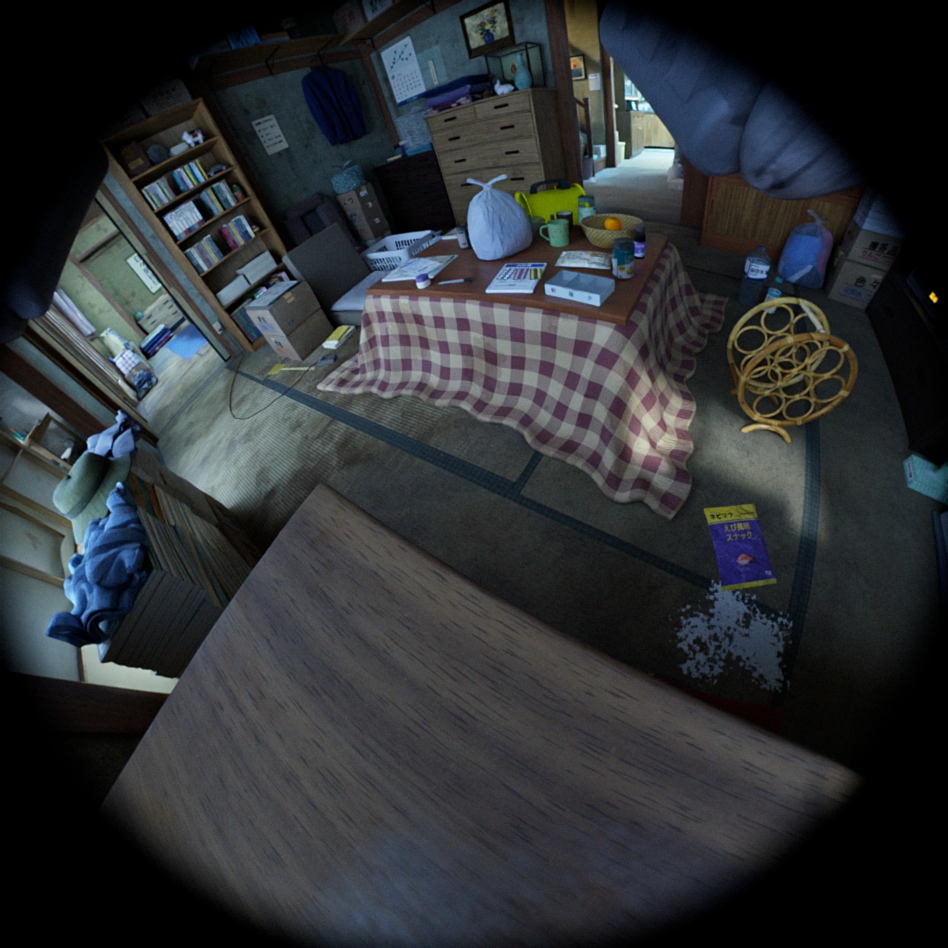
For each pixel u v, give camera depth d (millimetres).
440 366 1293
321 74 1502
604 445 941
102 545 351
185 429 1908
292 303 1605
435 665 130
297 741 120
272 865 84
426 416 1266
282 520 1169
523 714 111
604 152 3260
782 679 511
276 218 2038
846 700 423
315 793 104
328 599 159
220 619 167
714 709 92
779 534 694
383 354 1391
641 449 907
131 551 367
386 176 2436
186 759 118
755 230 1322
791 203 1069
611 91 2575
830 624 526
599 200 2478
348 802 101
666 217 1998
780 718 221
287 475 1298
